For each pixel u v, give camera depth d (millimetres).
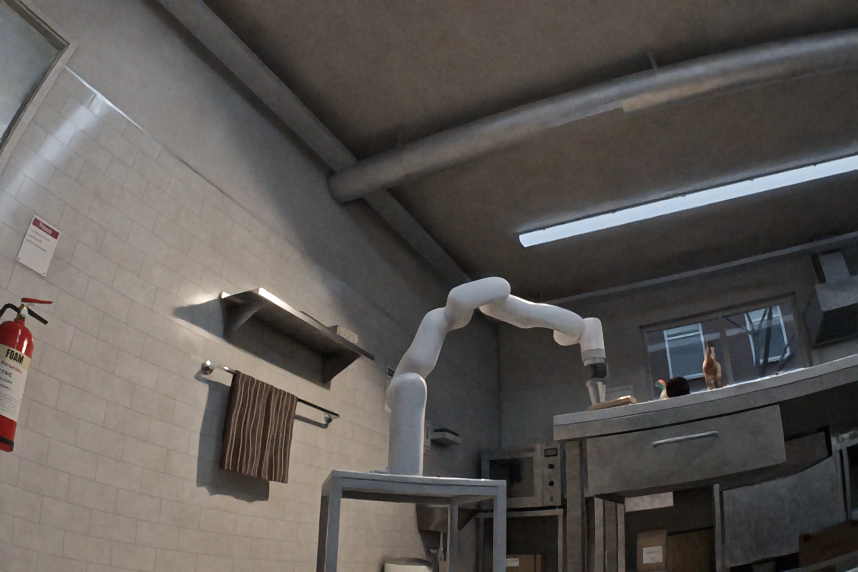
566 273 4521
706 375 1262
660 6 2145
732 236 3867
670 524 3660
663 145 3024
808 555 1520
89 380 1508
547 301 4709
